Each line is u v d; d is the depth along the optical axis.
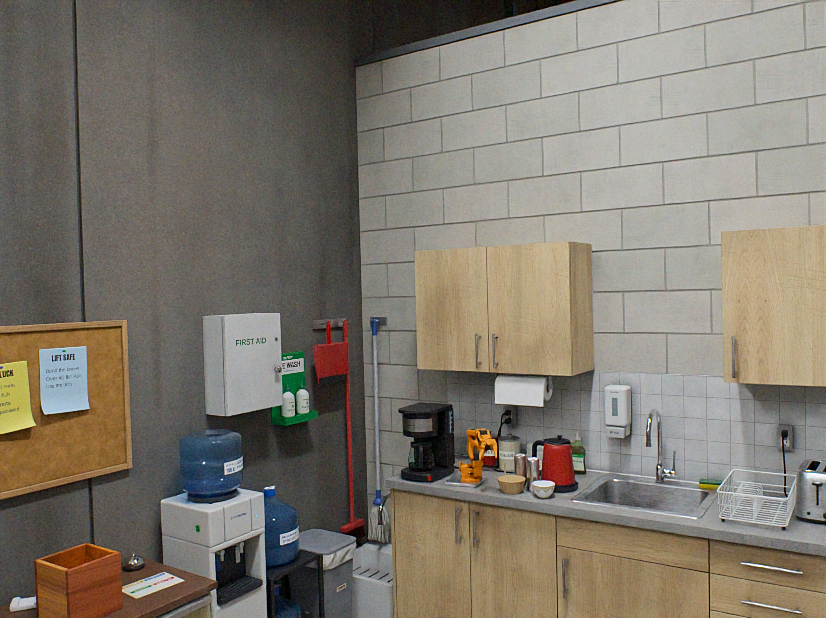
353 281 4.218
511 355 3.390
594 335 3.479
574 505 2.948
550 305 3.271
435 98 3.943
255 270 3.558
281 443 3.698
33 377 2.598
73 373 2.727
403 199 4.085
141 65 3.013
